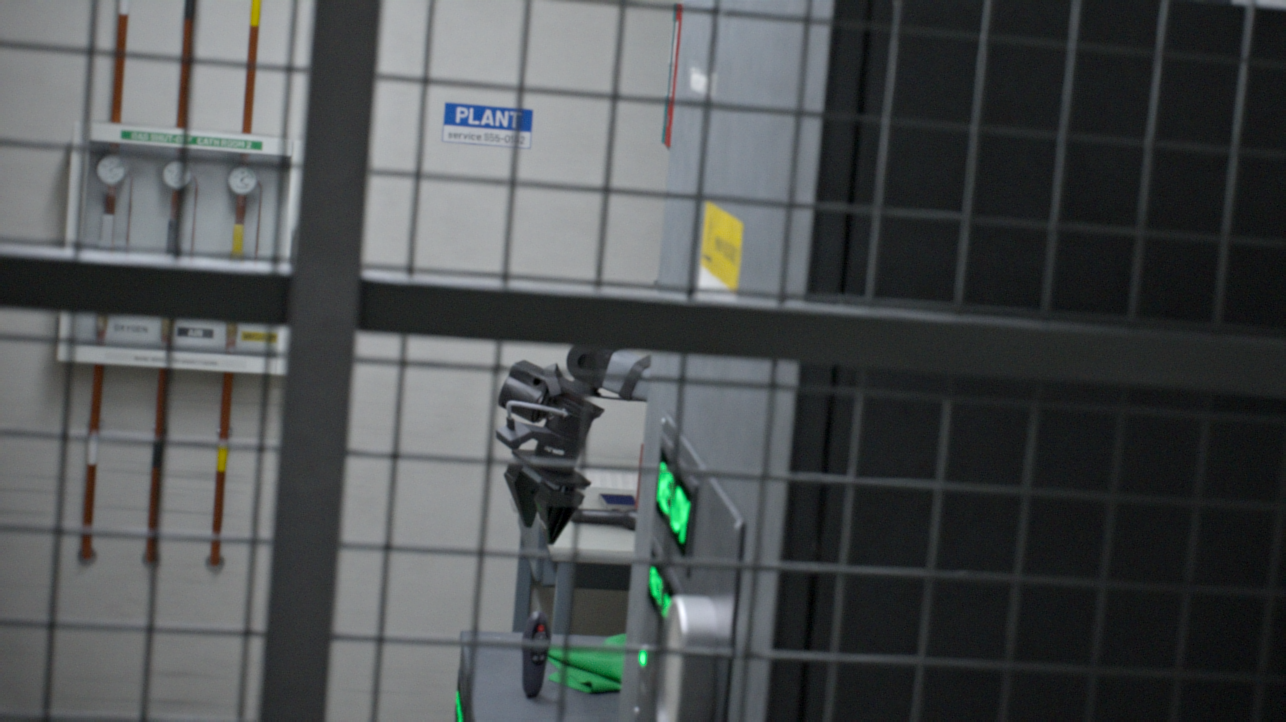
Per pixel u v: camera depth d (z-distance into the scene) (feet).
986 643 4.683
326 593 4.062
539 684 10.456
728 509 5.148
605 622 18.083
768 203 4.173
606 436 17.937
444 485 17.766
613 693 10.642
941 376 4.611
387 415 17.640
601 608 18.067
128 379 17.293
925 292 4.588
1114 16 4.596
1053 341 4.257
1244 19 4.641
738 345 4.160
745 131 5.369
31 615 17.348
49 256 3.948
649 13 17.664
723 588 5.133
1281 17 4.654
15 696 17.389
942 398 4.264
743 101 5.428
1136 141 4.276
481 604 17.906
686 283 6.085
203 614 17.560
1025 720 4.713
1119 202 4.636
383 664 17.827
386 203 17.479
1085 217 4.627
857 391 4.236
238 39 17.178
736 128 5.496
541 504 10.667
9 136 16.977
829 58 4.516
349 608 17.740
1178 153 4.646
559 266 17.744
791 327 4.173
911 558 4.639
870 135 4.538
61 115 17.023
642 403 17.958
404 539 17.757
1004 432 4.644
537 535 16.069
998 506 4.658
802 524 4.601
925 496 4.630
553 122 17.626
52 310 3.956
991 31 4.557
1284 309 4.717
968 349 4.232
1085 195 4.623
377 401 17.617
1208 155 4.657
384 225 17.493
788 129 4.851
